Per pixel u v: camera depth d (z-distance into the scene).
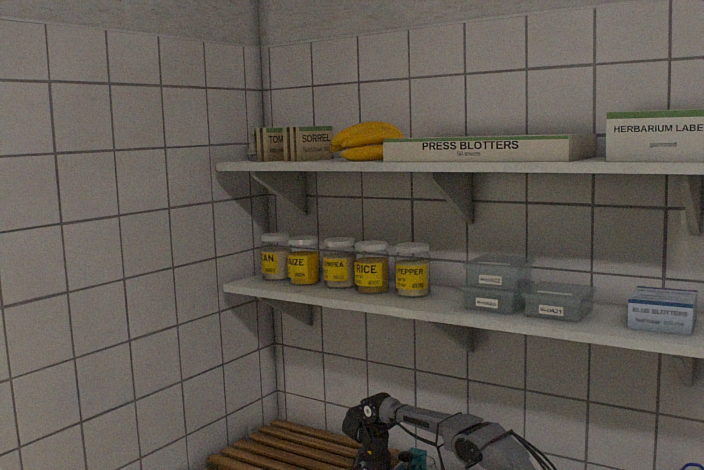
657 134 1.168
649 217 1.399
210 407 1.829
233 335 1.891
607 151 1.222
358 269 1.629
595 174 1.450
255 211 1.940
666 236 1.386
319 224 1.886
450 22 1.593
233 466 1.732
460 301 1.533
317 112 1.839
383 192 1.756
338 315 1.893
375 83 1.725
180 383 1.736
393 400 1.422
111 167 1.528
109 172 1.524
